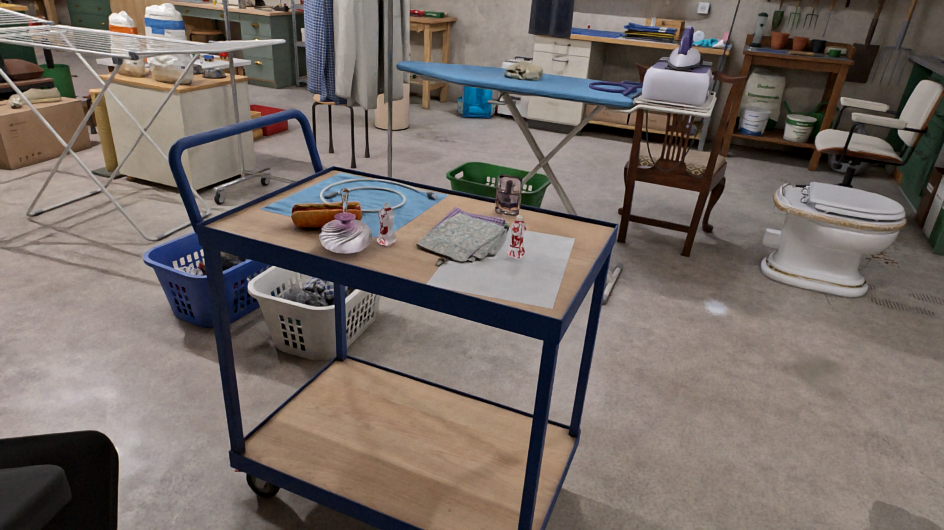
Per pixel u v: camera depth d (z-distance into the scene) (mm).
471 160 4670
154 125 3512
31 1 8464
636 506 1731
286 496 1683
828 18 5007
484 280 1170
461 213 1374
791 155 5439
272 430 1660
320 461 1570
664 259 3259
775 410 2164
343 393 1819
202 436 1867
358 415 1736
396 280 1142
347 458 1585
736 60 5411
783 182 4677
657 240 3488
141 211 3381
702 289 2972
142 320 2414
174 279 2305
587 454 1904
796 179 4772
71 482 1168
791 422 2110
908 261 3449
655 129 5346
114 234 3097
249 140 3929
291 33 6610
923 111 3567
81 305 2484
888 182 4859
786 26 5172
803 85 5287
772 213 4027
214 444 1840
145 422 1906
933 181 3887
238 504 1649
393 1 3021
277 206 1438
